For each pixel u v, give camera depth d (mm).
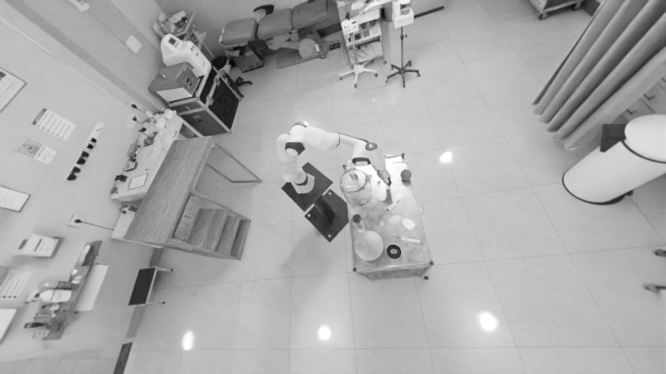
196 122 3498
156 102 3191
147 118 3066
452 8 3556
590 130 1649
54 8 2272
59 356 2723
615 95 1438
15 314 1754
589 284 1687
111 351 2556
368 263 1393
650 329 1504
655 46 1212
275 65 4270
